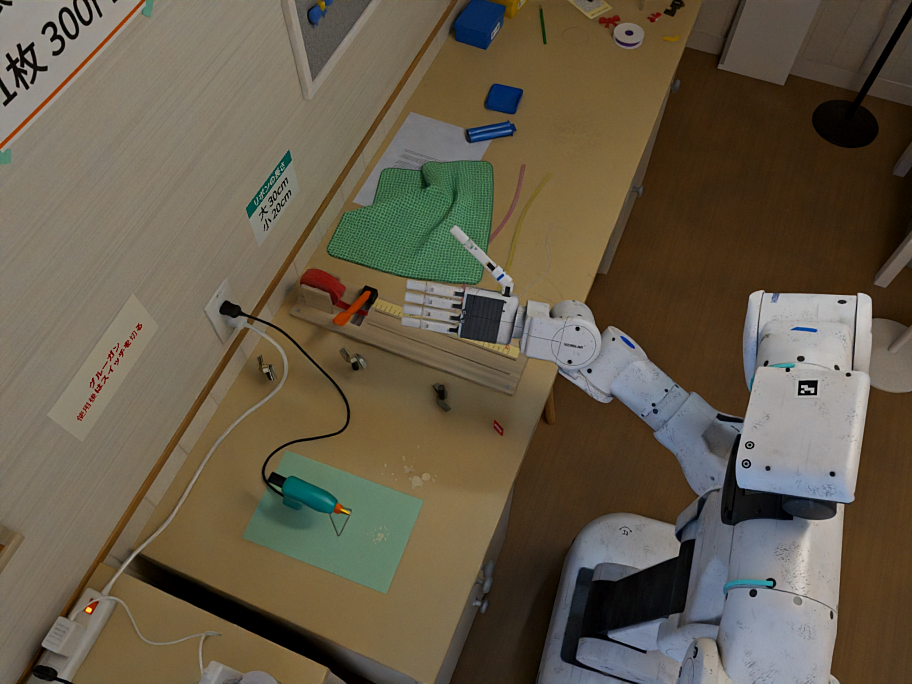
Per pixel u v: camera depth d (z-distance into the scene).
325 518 1.315
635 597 1.360
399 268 1.567
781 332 0.875
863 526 2.087
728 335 2.386
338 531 1.304
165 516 1.320
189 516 1.320
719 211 2.628
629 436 2.223
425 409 1.416
